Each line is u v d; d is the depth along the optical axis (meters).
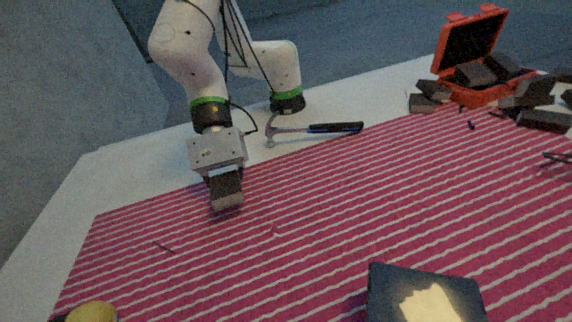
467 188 0.509
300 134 0.775
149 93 2.442
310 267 0.425
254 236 0.494
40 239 0.579
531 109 0.647
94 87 1.535
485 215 0.454
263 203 0.562
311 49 4.098
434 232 0.442
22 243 0.577
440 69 0.842
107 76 1.736
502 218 0.444
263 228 0.505
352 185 0.565
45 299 0.453
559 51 2.564
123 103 1.844
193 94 0.550
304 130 0.710
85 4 1.748
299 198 0.557
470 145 0.613
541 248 0.393
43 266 0.514
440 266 0.394
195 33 0.454
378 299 0.281
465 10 4.658
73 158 1.177
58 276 0.489
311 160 0.660
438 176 0.547
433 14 4.795
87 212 0.630
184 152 0.794
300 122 0.835
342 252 0.438
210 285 0.426
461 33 0.765
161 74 4.275
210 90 0.554
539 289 0.349
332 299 0.379
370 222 0.479
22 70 1.047
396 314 0.266
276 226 0.501
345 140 0.710
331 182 0.583
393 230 0.458
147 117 2.206
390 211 0.492
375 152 0.647
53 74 1.221
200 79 0.520
